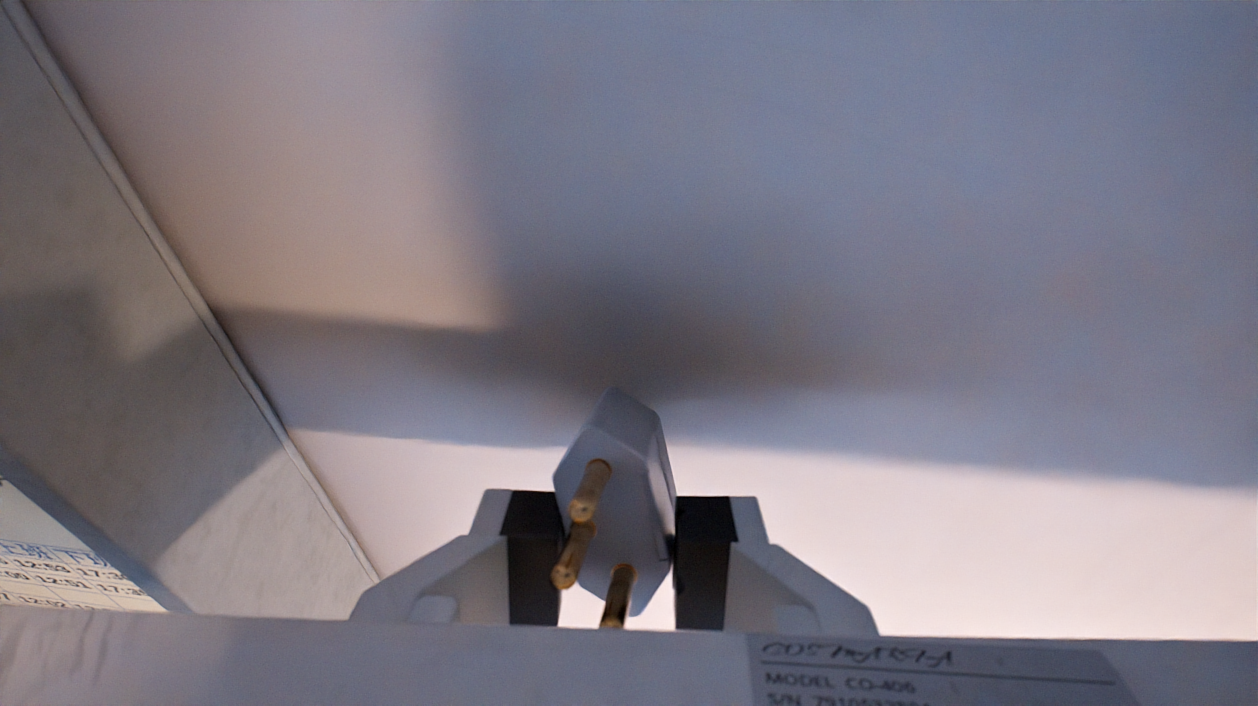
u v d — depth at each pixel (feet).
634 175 0.421
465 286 0.506
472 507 0.749
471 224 0.463
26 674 0.254
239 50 0.389
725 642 0.286
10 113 0.366
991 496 0.627
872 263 0.450
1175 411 0.519
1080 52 0.340
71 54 0.402
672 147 0.404
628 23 0.355
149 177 0.464
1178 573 0.691
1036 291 0.451
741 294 0.482
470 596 0.378
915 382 0.528
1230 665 0.277
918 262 0.445
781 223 0.435
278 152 0.437
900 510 0.660
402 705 0.250
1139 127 0.364
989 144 0.381
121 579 0.576
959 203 0.410
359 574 0.828
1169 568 0.686
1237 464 0.556
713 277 0.474
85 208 0.417
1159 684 0.267
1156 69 0.341
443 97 0.397
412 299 0.522
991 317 0.472
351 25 0.371
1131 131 0.366
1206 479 0.575
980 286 0.453
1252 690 0.265
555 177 0.429
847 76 0.362
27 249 0.383
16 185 0.373
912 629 0.855
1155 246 0.416
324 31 0.376
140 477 0.479
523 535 0.398
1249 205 0.389
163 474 0.500
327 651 0.271
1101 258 0.427
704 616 0.414
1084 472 0.586
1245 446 0.539
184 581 0.531
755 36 0.353
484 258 0.484
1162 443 0.548
